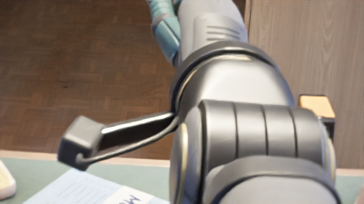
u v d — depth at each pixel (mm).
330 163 330
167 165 1177
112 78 3329
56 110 3022
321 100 1060
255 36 2456
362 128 2595
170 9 505
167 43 474
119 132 407
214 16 467
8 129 2856
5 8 4087
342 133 2604
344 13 2419
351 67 2499
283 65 2498
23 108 3021
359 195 1062
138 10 4158
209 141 320
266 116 333
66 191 1043
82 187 1055
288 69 2504
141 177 1142
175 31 473
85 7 4159
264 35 2455
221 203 285
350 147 2627
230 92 379
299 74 2511
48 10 4087
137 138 414
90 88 3225
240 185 284
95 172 1147
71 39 3719
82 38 3738
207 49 416
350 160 2649
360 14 2420
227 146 320
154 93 3216
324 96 1070
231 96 378
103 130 404
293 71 2507
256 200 271
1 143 2756
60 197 1029
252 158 295
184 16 475
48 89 3193
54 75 3324
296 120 333
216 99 347
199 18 466
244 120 329
